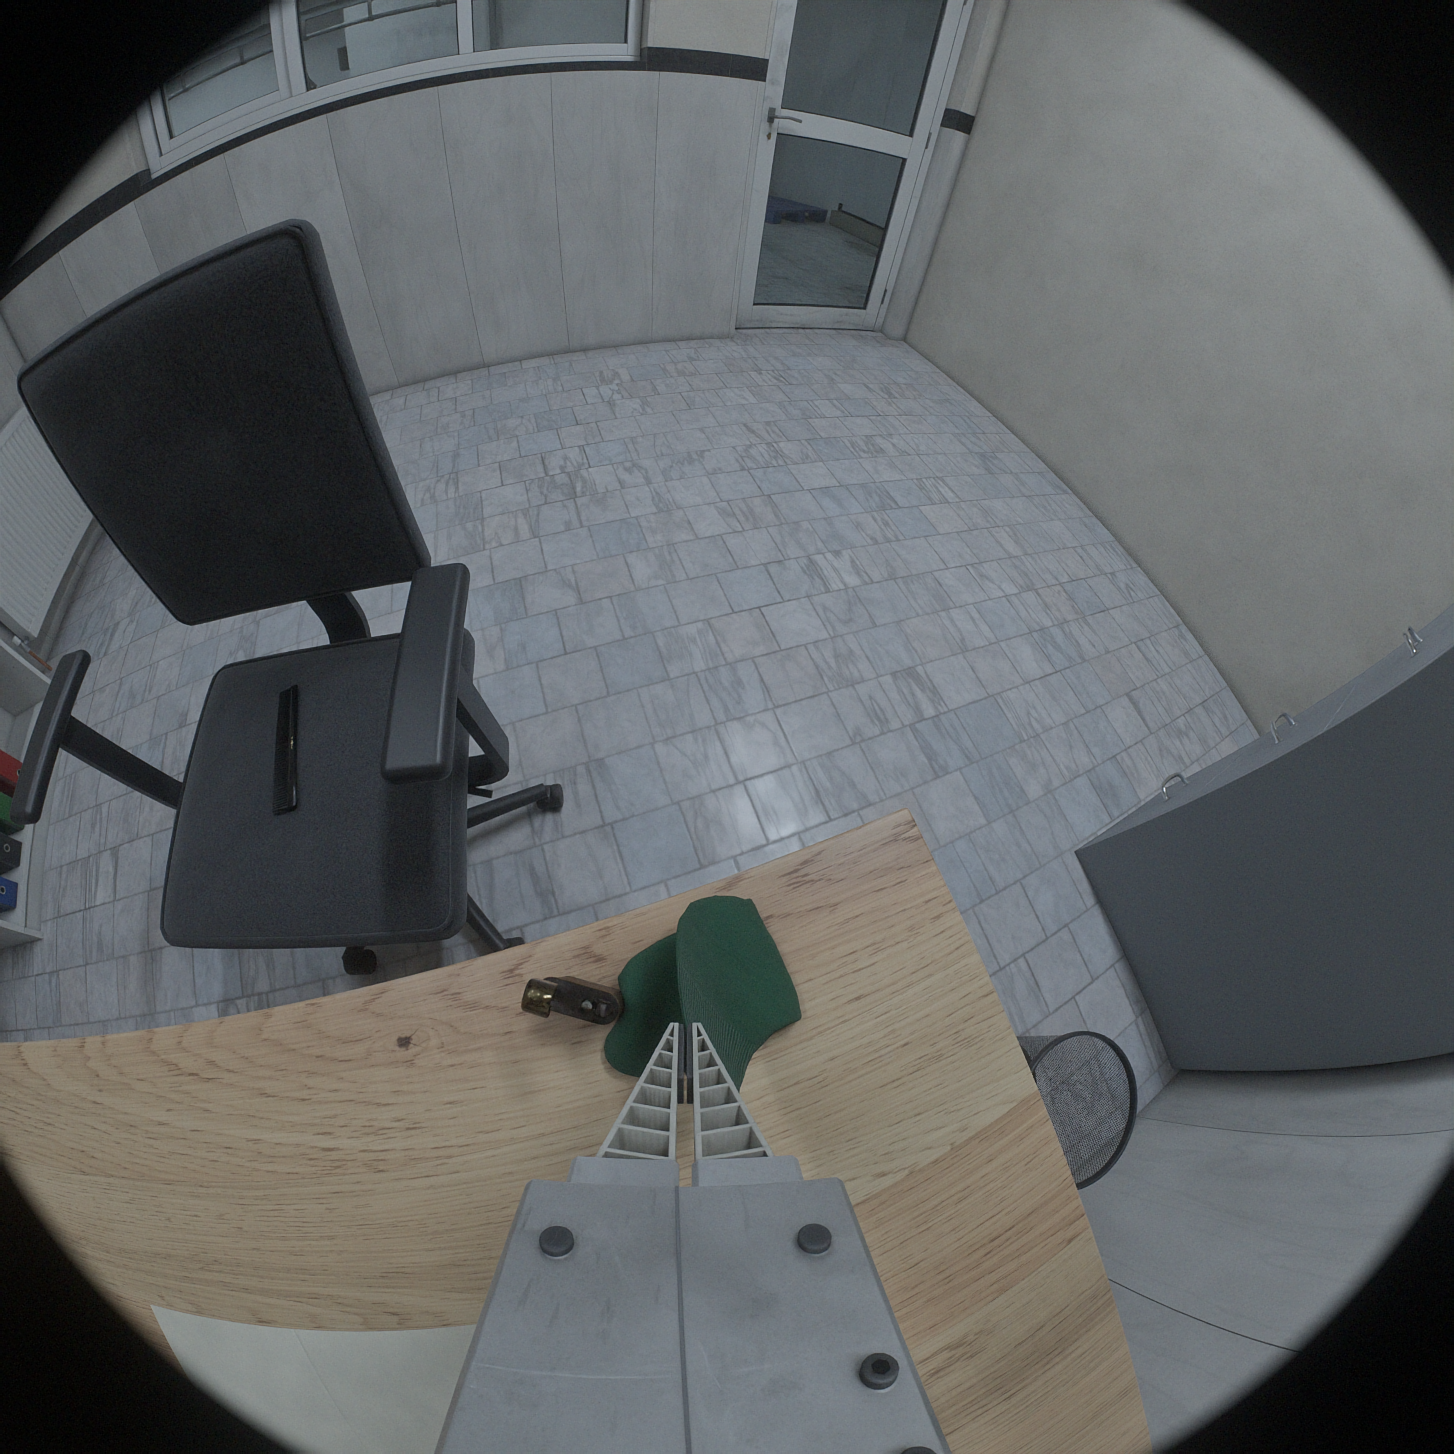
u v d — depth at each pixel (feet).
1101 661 4.585
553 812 3.321
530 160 3.961
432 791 1.792
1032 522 5.580
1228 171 2.168
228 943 1.412
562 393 5.864
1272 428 3.309
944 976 0.860
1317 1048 1.618
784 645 4.188
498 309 5.519
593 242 5.186
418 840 1.691
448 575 1.437
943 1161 0.695
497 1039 0.735
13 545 2.435
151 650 3.487
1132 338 4.380
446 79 2.702
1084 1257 0.582
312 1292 0.432
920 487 5.570
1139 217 3.433
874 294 7.394
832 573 4.663
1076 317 4.929
